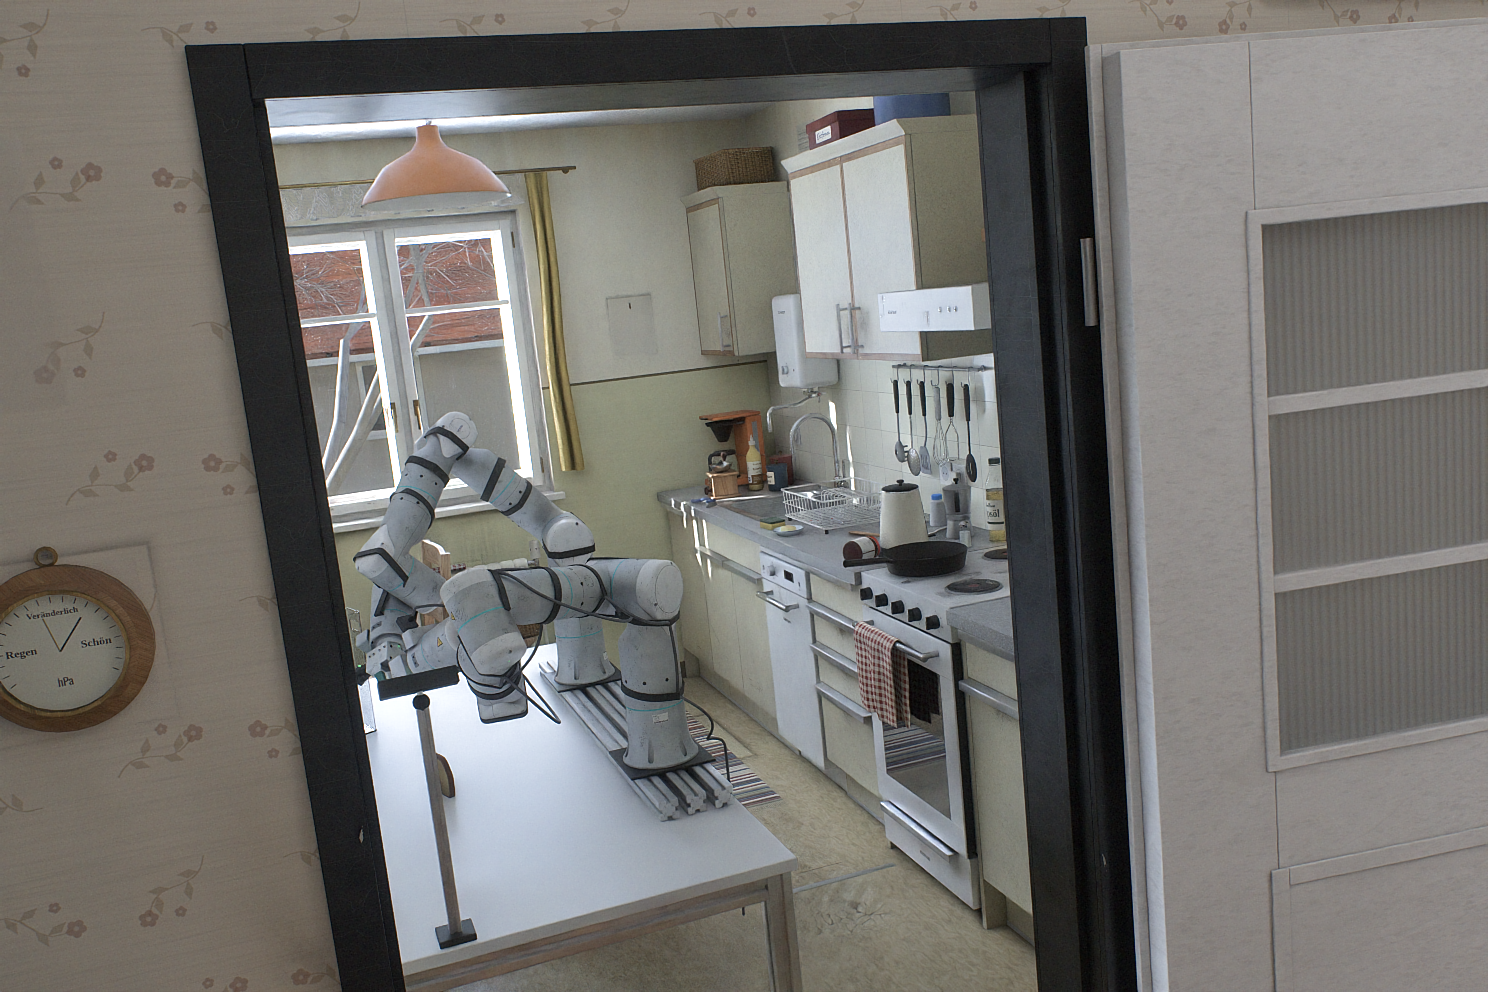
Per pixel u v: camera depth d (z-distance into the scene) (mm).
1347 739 1579
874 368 4898
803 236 4540
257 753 1238
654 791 2483
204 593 1204
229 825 1237
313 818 1253
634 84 1288
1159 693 1490
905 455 4758
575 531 3177
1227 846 1539
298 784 1255
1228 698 1511
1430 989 1631
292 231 5292
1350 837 1574
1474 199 1481
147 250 1153
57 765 1178
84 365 1147
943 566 3630
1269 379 1487
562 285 5624
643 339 5779
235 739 1229
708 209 5474
